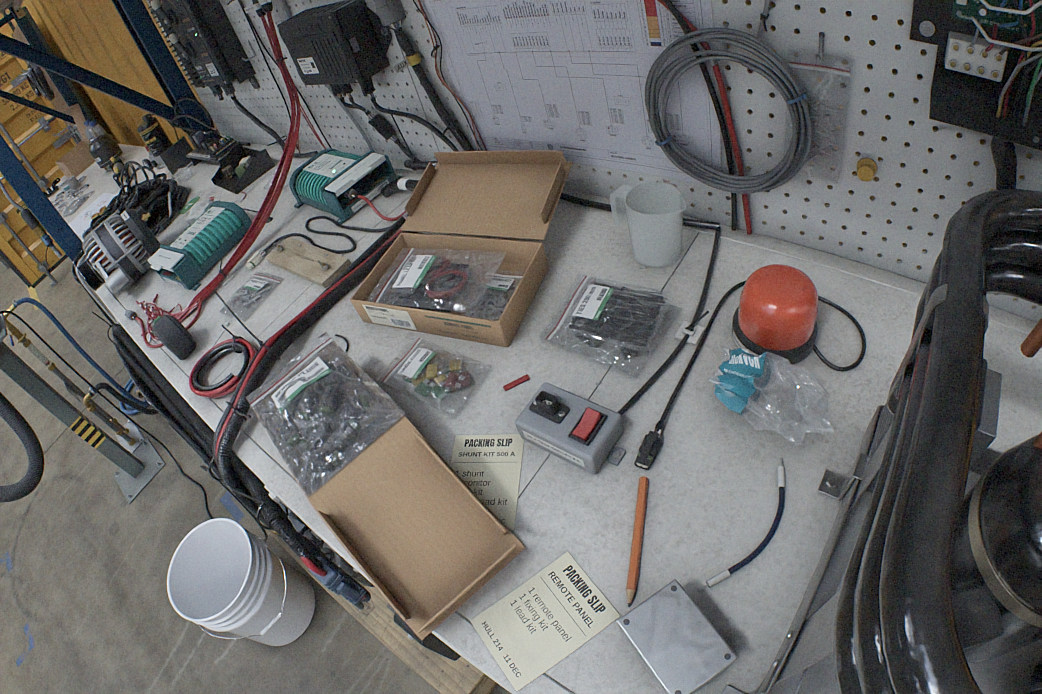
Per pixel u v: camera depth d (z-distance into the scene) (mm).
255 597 1240
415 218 773
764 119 532
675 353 555
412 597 443
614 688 365
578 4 564
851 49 412
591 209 766
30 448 1632
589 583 427
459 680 1145
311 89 1034
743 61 468
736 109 546
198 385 705
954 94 367
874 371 476
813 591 331
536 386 583
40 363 3053
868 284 547
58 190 2372
